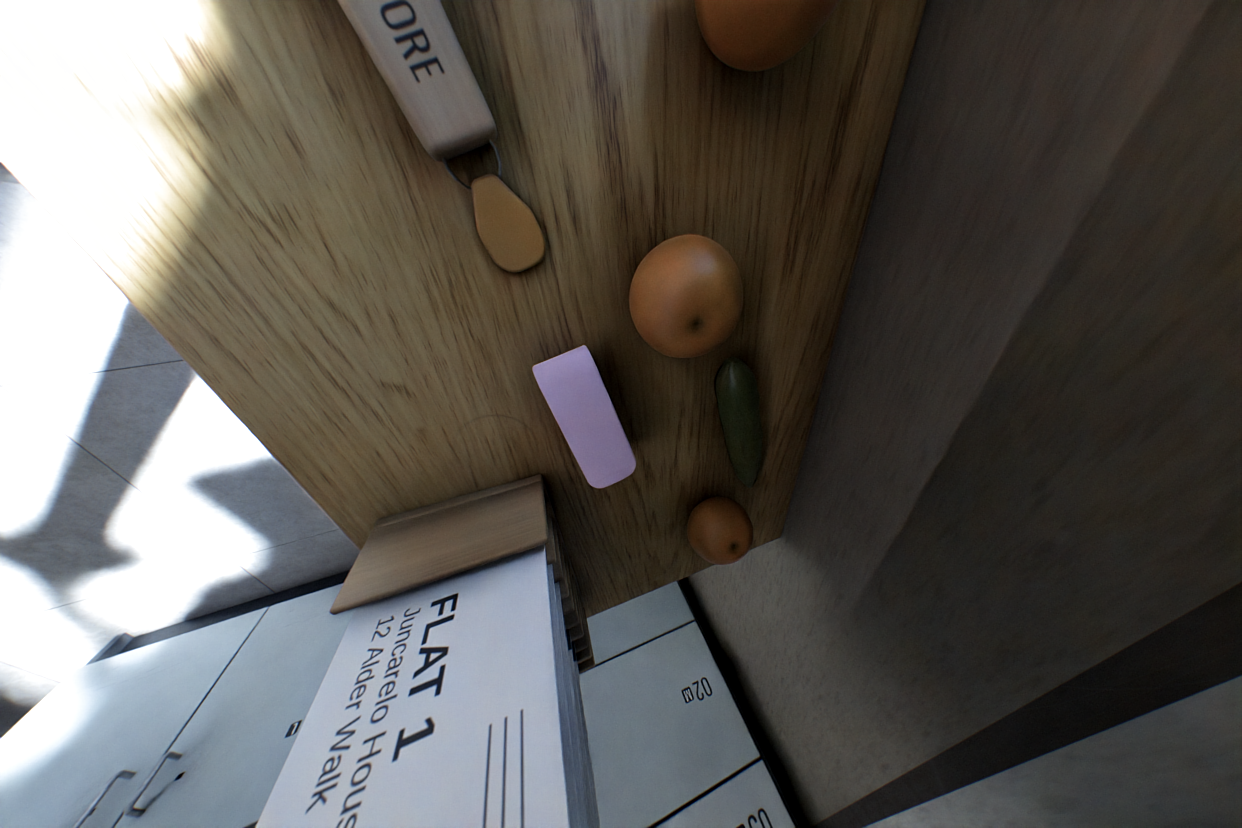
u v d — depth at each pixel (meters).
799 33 0.129
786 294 0.247
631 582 0.369
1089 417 0.164
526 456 0.235
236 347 0.149
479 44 0.131
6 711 0.909
